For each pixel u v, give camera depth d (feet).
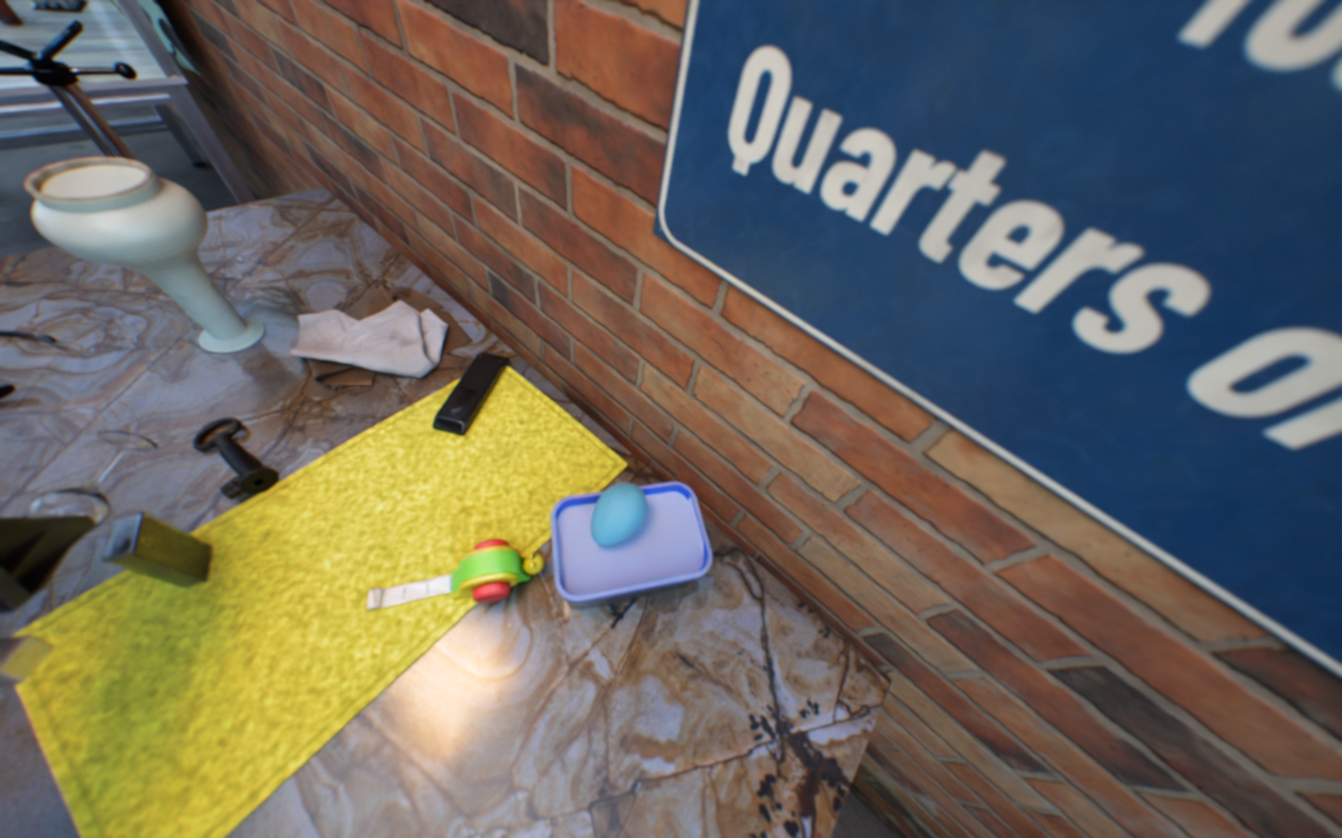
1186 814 1.423
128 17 3.708
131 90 3.975
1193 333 0.799
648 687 1.570
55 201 1.466
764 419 1.742
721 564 1.897
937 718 2.099
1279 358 0.747
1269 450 0.817
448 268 3.137
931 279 1.043
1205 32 0.625
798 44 0.961
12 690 1.291
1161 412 0.892
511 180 2.003
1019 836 2.193
